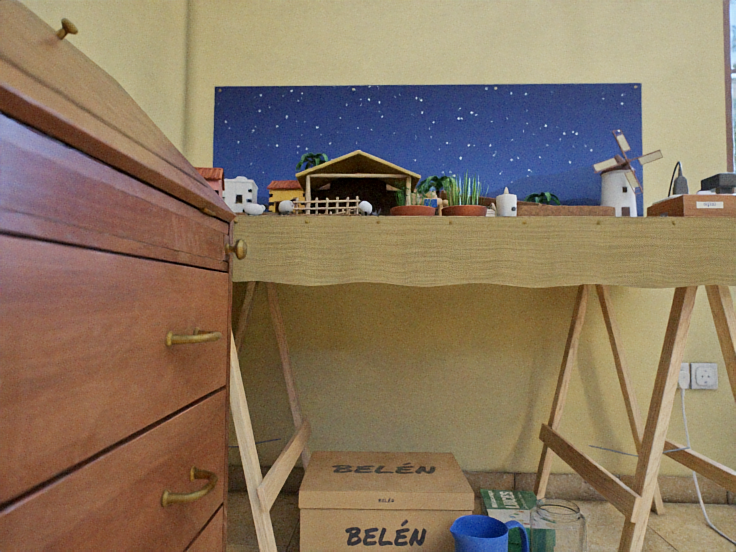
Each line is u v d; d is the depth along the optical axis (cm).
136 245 53.0
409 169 167.8
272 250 97.4
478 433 163.0
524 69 168.1
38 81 40.6
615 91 166.2
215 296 77.2
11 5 55.3
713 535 136.5
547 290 164.3
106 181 47.4
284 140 170.1
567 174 165.5
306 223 97.4
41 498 38.3
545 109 166.9
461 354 164.5
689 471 159.7
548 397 162.7
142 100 142.3
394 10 171.0
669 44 166.5
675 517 147.7
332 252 97.0
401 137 168.4
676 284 94.0
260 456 165.6
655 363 161.8
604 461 161.0
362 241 96.6
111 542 48.3
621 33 167.4
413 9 170.7
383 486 116.6
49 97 39.7
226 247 81.8
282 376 166.6
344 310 166.8
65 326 41.1
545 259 95.3
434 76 169.3
